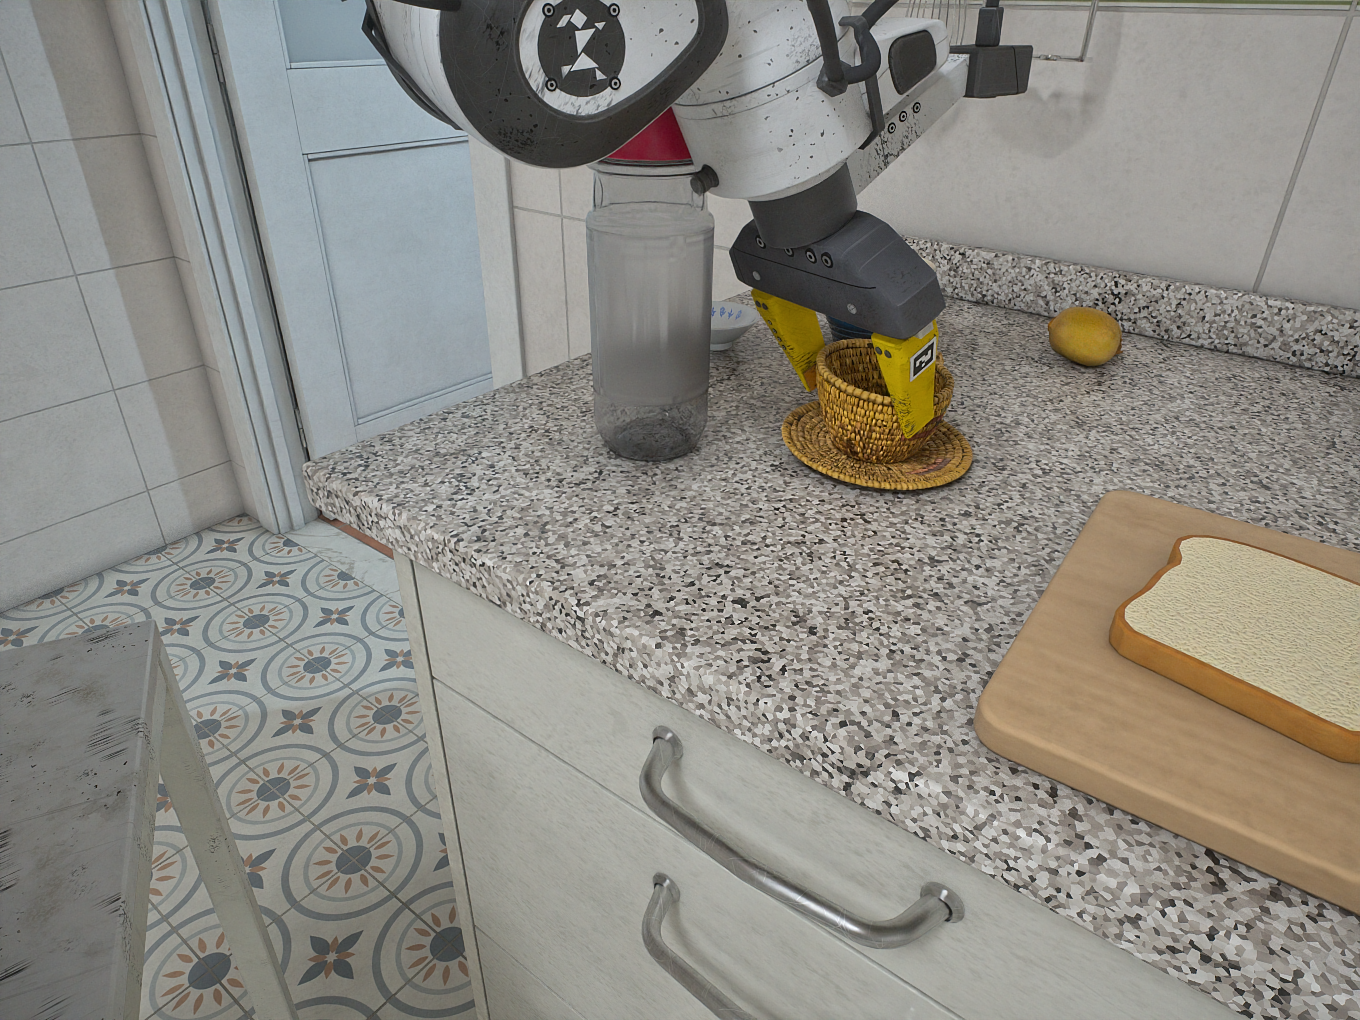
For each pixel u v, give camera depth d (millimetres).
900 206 876
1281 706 322
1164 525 457
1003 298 831
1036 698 341
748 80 364
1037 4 736
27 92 1619
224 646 1776
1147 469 547
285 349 2183
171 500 2075
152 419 1981
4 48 1574
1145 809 306
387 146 1986
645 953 596
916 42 403
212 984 1169
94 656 559
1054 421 609
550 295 1235
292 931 1237
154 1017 1130
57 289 1756
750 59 359
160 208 1858
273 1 1705
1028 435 588
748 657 384
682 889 533
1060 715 333
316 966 1193
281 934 1233
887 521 487
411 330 2206
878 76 394
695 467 540
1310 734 317
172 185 1767
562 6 305
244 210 1834
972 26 773
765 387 655
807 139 381
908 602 421
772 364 697
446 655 603
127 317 1874
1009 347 740
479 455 550
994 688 345
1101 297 778
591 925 630
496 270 1268
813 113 375
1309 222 682
